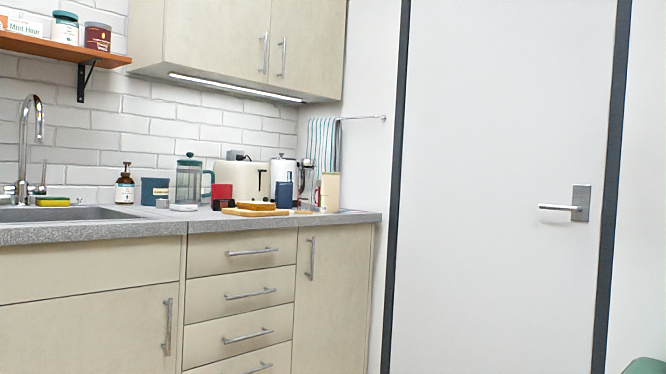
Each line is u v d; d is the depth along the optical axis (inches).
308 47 80.65
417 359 76.99
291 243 68.09
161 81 75.83
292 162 82.74
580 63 60.41
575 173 60.66
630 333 55.85
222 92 84.13
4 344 42.89
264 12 73.51
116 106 70.98
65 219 61.28
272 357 66.81
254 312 63.98
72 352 47.14
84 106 67.75
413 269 77.75
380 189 82.27
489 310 68.50
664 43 53.88
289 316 68.69
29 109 59.15
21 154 59.59
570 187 61.05
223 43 68.56
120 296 50.27
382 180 81.99
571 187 60.97
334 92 85.96
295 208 80.12
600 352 57.89
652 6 54.74
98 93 69.02
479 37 70.14
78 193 67.89
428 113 76.13
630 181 56.05
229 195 71.07
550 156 62.84
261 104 90.53
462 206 71.72
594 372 58.33
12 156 61.79
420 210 76.95
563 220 61.60
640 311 55.17
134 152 73.38
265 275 64.96
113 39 70.07
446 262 73.50
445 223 73.71
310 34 80.80
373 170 83.42
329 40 84.21
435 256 74.88
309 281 71.21
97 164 69.53
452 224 72.86
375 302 82.72
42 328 45.06
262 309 64.96
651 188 54.58
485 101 69.35
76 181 67.60
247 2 71.12
